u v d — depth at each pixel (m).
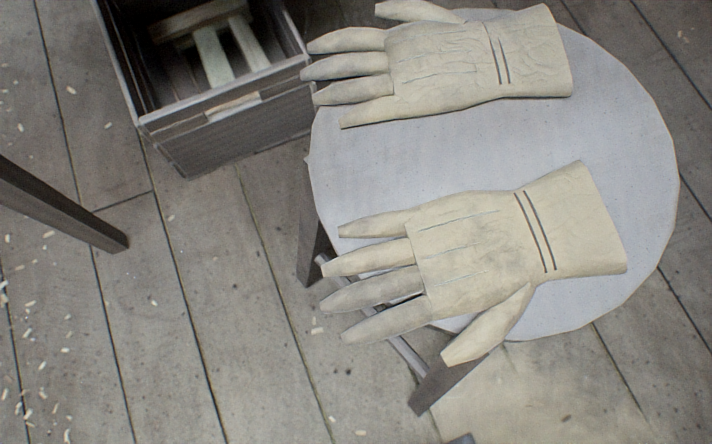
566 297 0.384
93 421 0.934
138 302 1.007
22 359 0.974
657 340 0.970
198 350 0.975
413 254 0.374
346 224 0.387
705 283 1.007
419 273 0.364
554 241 0.371
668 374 0.949
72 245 1.051
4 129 1.146
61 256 1.043
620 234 0.400
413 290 0.363
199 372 0.960
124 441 0.922
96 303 1.009
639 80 1.168
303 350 0.973
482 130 0.433
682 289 1.003
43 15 1.254
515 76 0.423
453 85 0.413
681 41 1.204
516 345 0.971
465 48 0.426
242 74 1.175
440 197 0.388
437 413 0.931
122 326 0.991
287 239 1.049
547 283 0.388
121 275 1.026
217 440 0.920
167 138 0.920
